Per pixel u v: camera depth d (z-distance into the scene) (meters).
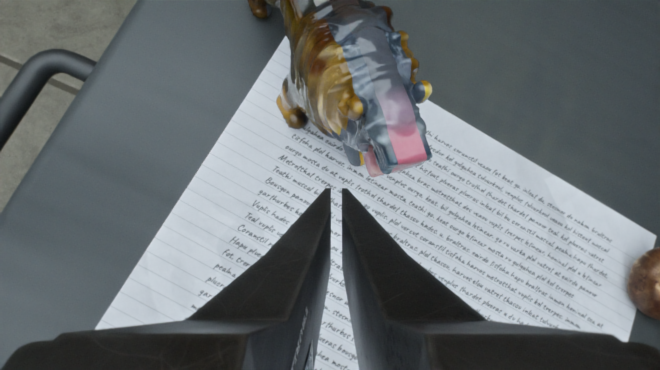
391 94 0.184
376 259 0.090
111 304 0.243
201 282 0.255
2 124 0.270
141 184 0.261
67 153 0.256
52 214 0.248
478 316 0.073
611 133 0.341
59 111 0.800
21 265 0.239
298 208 0.276
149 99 0.273
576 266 0.308
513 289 0.294
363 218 0.107
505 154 0.316
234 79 0.287
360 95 0.187
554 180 0.320
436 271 0.286
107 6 0.861
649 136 0.348
